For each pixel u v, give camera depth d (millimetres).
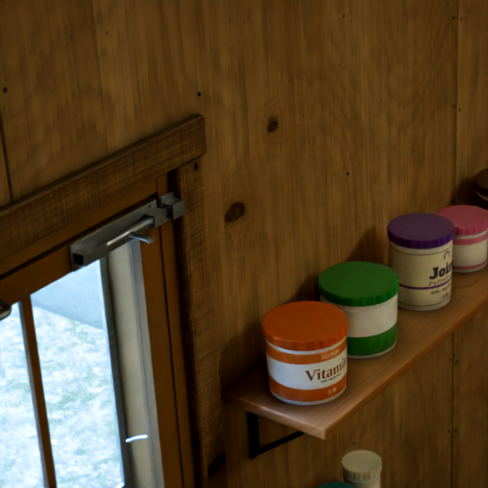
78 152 1943
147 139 2041
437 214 2735
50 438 2043
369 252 2675
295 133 2373
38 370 1986
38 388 1995
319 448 2695
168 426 2270
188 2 2061
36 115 1859
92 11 1900
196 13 2082
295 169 2399
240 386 2382
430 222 2587
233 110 2214
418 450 3056
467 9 2767
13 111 1823
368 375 2391
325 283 2438
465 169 2924
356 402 2315
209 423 2334
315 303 2372
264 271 2395
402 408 2945
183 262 2179
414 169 2744
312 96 2389
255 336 2419
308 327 2297
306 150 2413
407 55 2618
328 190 2502
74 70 1898
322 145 2451
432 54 2695
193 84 2116
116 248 2053
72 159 1936
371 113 2561
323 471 2729
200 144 2133
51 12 1837
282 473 2603
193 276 2201
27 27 1808
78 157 1945
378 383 2366
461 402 3181
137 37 1987
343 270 2480
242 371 2411
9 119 1821
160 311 2180
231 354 2371
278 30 2263
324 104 2425
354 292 2401
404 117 2664
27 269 1914
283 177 2375
